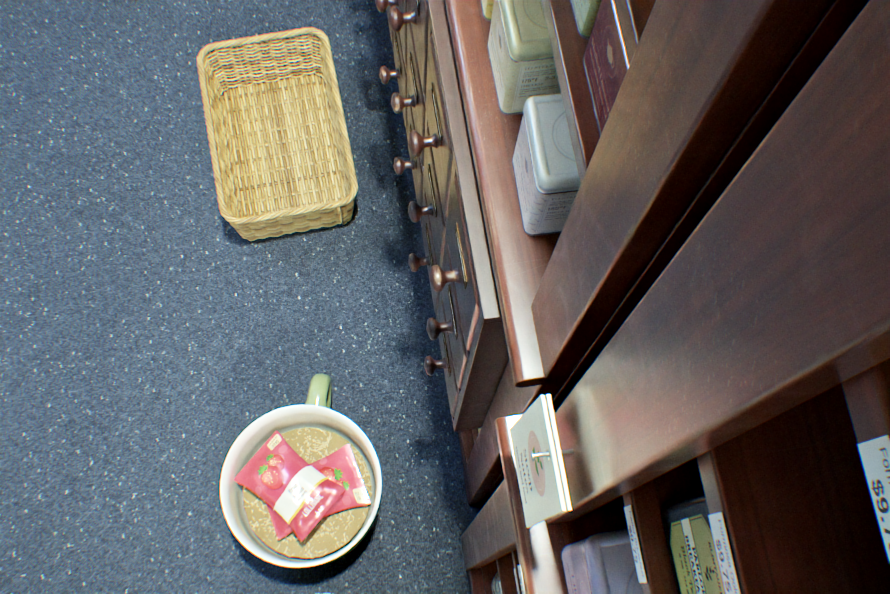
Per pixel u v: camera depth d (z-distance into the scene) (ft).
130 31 5.934
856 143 0.606
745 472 1.176
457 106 2.552
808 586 1.138
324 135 5.742
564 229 1.806
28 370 5.297
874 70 0.575
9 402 5.242
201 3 6.005
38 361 5.313
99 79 5.832
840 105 0.619
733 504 1.164
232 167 5.613
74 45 5.896
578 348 2.011
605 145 1.440
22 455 5.160
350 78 5.878
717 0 0.955
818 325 0.692
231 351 5.358
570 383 2.359
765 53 0.931
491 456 3.642
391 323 5.429
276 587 4.995
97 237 5.534
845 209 0.631
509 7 2.189
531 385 2.308
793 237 0.712
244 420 5.246
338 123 5.446
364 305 5.456
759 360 0.807
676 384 1.041
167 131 5.742
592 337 1.936
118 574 4.994
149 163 5.678
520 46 2.161
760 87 0.998
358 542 4.662
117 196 5.612
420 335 5.413
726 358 0.882
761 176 0.753
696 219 1.357
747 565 1.144
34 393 5.260
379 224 5.603
